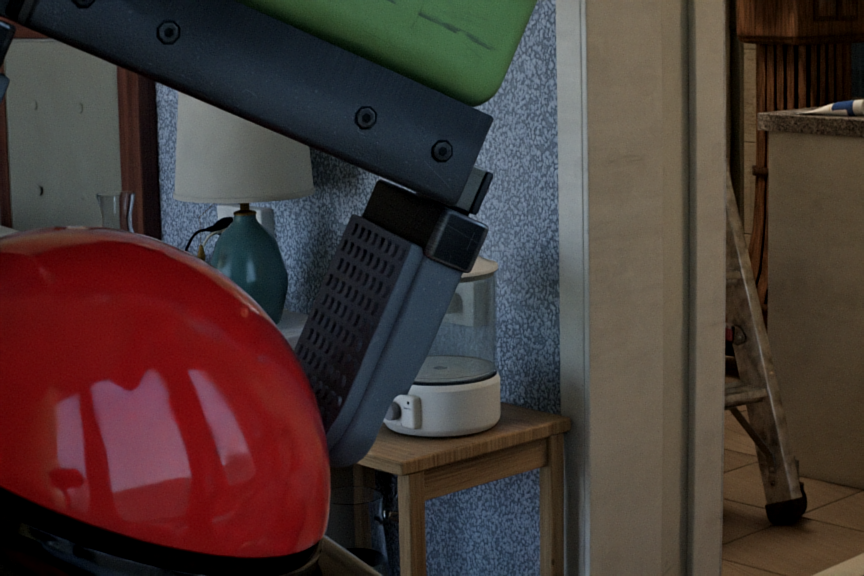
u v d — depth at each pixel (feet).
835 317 13.187
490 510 9.543
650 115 8.940
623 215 8.881
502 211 9.187
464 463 8.518
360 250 1.289
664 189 9.135
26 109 12.296
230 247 9.895
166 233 11.453
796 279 13.410
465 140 1.189
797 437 13.588
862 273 12.957
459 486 8.513
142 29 1.095
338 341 1.266
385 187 1.314
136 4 1.090
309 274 10.422
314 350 1.298
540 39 8.829
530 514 9.325
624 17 8.732
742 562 11.662
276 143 9.660
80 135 11.787
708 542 9.634
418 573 8.352
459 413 8.546
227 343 1.093
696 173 9.217
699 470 9.505
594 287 8.793
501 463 8.690
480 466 8.594
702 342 9.398
